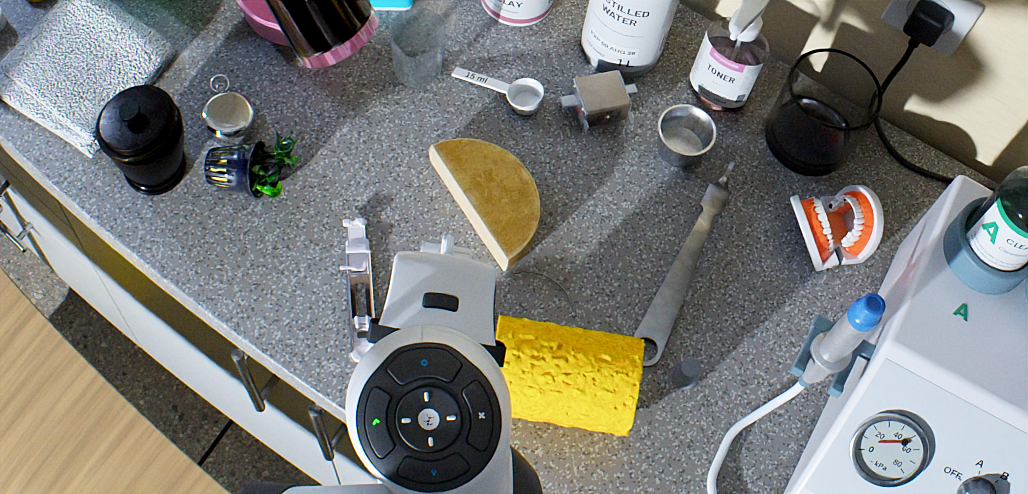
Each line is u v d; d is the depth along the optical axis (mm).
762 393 980
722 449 928
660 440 924
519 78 1107
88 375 823
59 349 825
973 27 1097
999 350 892
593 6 1090
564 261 1001
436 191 1002
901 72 1183
